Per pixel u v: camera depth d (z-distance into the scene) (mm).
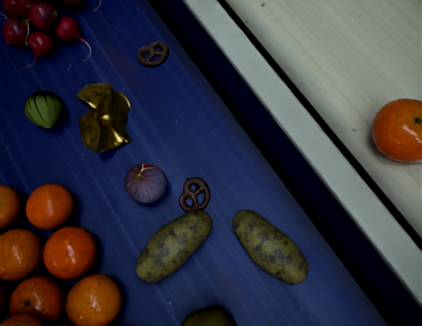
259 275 446
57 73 542
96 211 477
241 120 521
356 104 381
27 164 500
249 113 469
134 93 528
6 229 473
